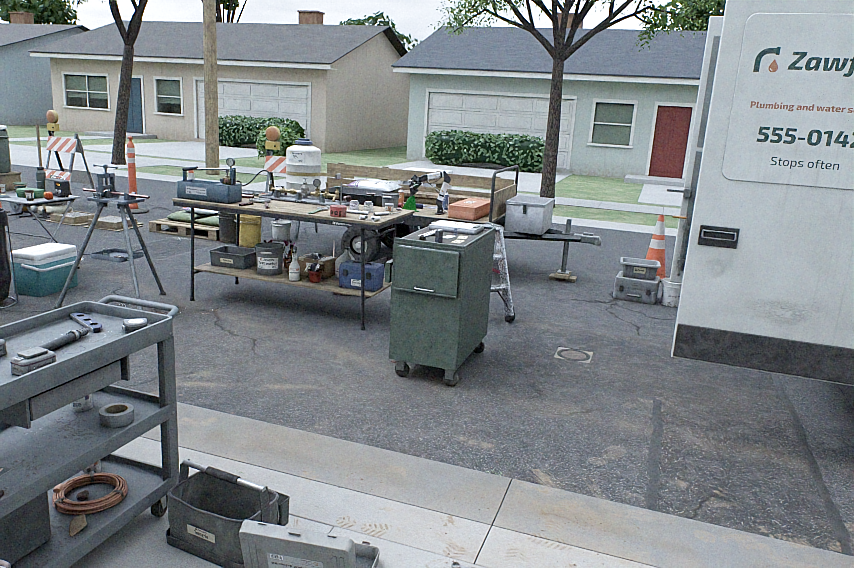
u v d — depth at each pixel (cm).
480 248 433.7
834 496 323.1
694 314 344.4
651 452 355.2
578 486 318.5
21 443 233.2
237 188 544.3
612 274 758.2
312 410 380.4
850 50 298.0
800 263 323.3
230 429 353.6
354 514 284.4
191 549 251.9
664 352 511.2
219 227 800.4
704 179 329.2
